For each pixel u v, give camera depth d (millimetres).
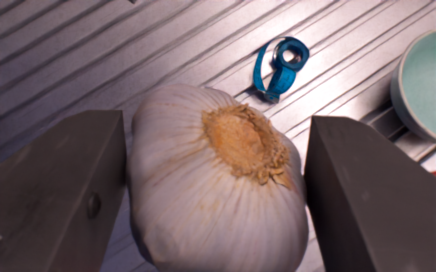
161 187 88
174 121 101
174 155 93
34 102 459
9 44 471
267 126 103
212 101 106
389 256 62
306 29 453
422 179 80
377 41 456
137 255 391
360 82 431
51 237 65
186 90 108
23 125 439
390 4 469
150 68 451
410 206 72
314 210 98
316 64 440
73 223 70
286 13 461
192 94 106
